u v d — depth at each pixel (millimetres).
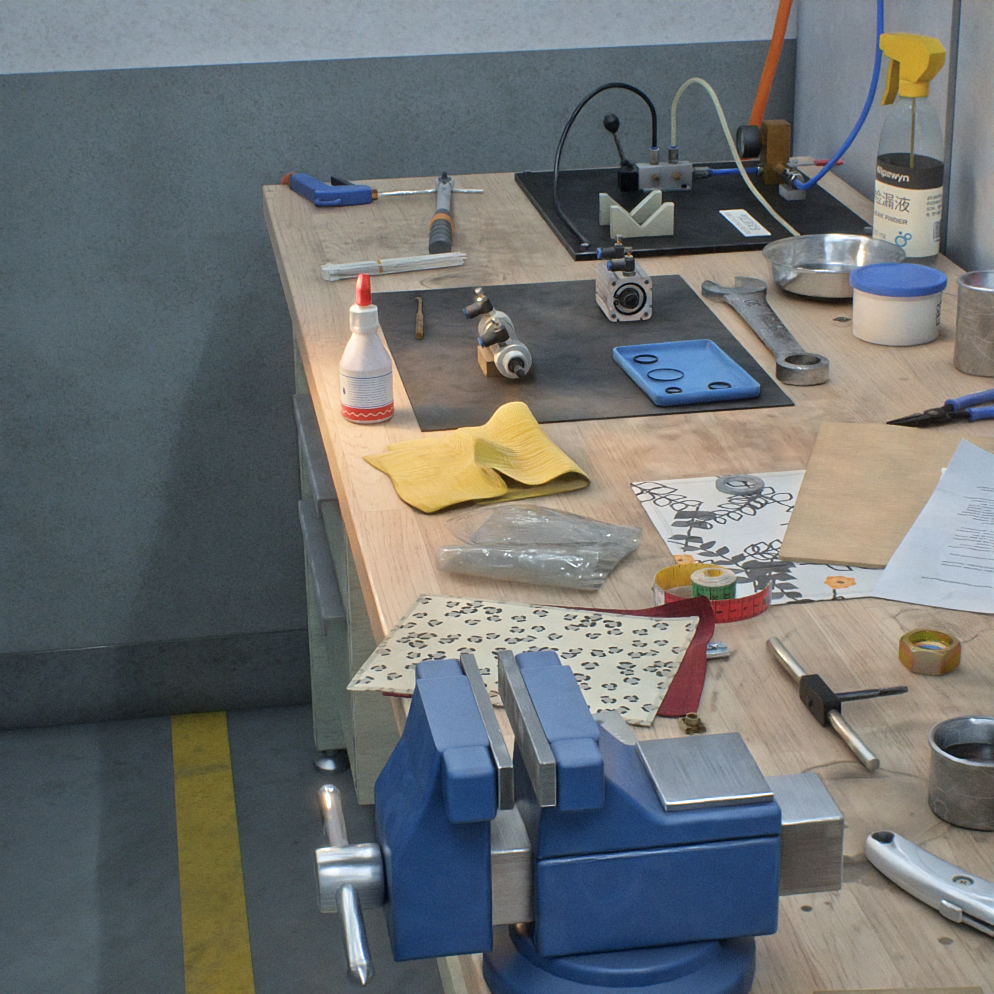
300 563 3166
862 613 1558
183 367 3032
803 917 1192
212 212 2960
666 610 1551
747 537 1687
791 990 1128
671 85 3000
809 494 1759
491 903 1084
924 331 2134
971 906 1173
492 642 1516
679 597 1542
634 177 2695
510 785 1032
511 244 2514
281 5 2876
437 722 1071
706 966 1108
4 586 3105
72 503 3077
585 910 1089
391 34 2913
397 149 2970
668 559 1654
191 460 3083
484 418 1950
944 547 1653
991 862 1241
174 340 3016
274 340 3039
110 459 3063
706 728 1398
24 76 2856
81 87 2872
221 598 3166
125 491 3084
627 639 1517
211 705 3221
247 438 3085
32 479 3055
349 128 2949
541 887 1080
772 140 2702
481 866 1072
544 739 1052
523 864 1093
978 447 1823
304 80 2916
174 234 2963
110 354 3009
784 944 1167
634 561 1651
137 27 2856
